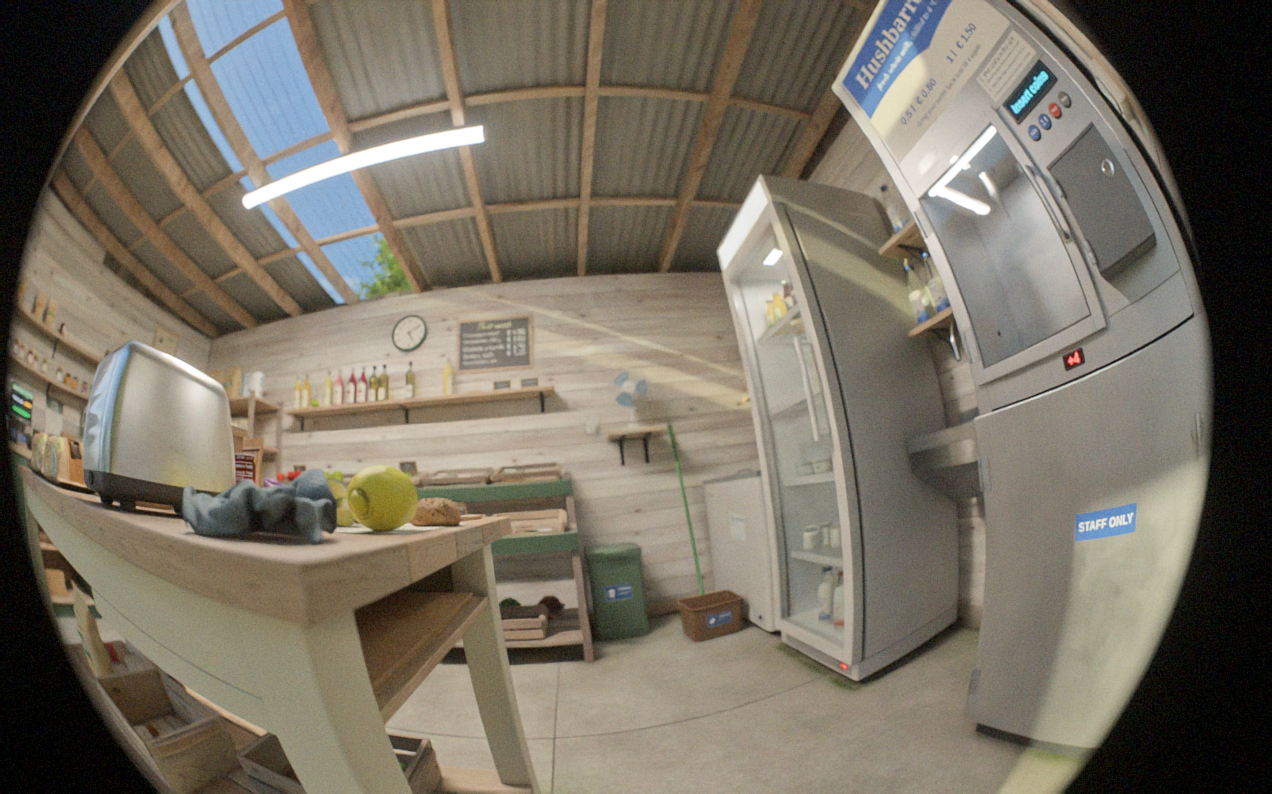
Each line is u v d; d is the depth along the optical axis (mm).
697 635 1806
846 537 1084
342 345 2664
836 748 647
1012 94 282
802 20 1110
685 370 2852
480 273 2998
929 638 982
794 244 1313
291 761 118
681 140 1971
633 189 2345
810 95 1572
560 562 2454
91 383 865
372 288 4965
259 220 1762
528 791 520
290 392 2526
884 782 415
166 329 1817
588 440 2670
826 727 771
